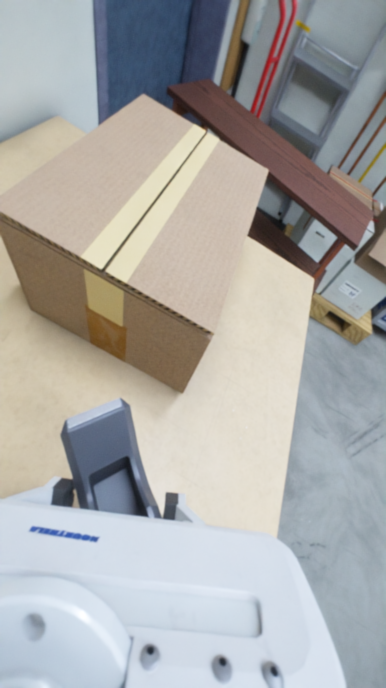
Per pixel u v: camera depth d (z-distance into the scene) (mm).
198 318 222
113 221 243
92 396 292
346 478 1364
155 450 287
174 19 1031
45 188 237
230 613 89
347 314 1761
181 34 1126
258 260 493
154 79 1073
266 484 306
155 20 926
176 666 69
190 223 276
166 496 171
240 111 1062
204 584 96
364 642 1055
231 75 1471
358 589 1138
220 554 112
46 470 249
